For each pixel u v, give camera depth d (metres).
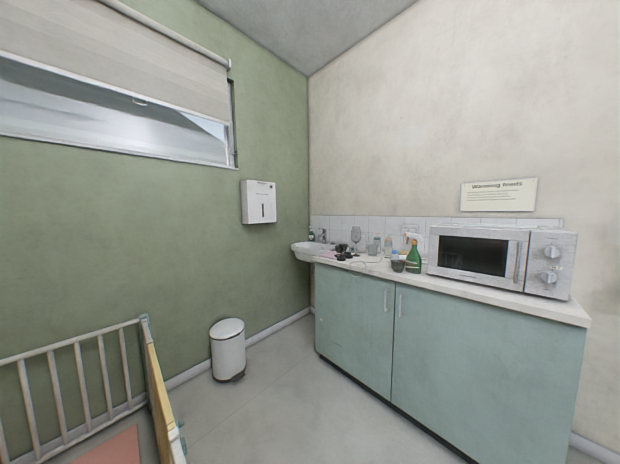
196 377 1.444
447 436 0.941
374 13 1.400
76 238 1.005
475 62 1.145
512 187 1.075
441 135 1.293
